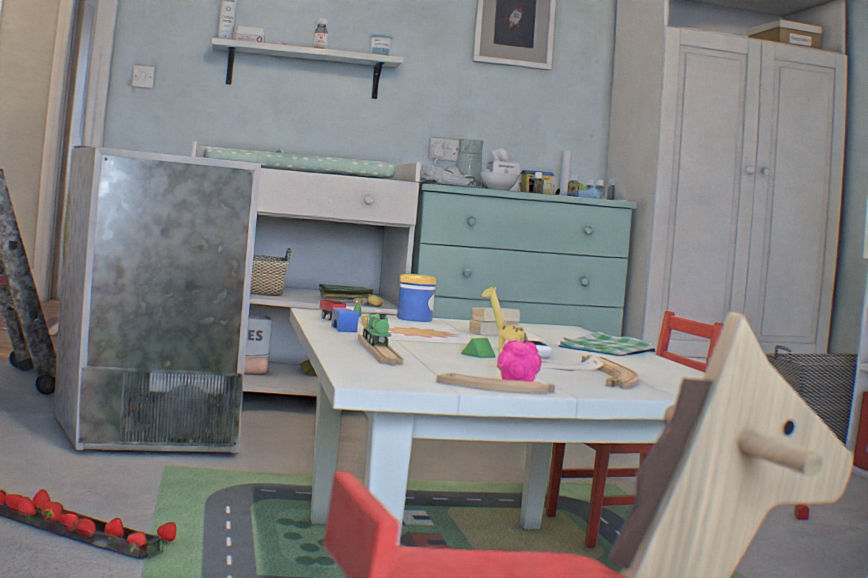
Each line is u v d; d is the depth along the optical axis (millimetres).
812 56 4023
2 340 4499
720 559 987
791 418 1013
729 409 990
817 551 2263
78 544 2023
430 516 2514
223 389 2935
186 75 4232
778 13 4547
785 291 3970
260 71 4278
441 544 2290
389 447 1541
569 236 3941
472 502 2671
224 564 2019
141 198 2843
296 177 3637
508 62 4410
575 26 4485
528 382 1576
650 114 4015
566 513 2606
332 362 1696
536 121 4443
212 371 2924
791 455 906
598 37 4499
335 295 3769
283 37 4296
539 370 1624
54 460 2655
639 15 4210
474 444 3413
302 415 3662
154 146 4203
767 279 3959
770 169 3981
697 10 4540
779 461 922
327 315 2401
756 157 3968
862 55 3997
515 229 3911
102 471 2620
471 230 3886
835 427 3223
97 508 2294
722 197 3939
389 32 4363
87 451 2804
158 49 4218
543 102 4451
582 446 3475
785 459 912
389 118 4350
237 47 4131
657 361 1998
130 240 2828
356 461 3053
